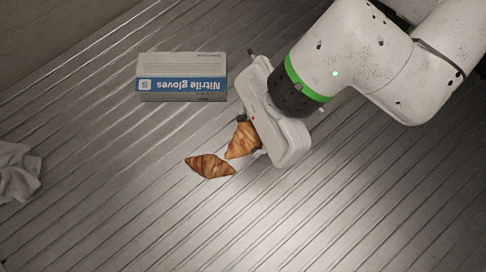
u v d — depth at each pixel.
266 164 0.918
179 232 0.864
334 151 0.944
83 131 0.952
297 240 0.862
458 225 0.877
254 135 0.677
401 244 0.862
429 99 0.491
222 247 0.854
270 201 0.889
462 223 0.879
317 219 0.877
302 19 1.068
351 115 0.970
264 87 0.618
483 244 0.864
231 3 1.068
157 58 0.935
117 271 0.835
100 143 0.930
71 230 0.874
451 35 0.474
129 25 1.040
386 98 0.503
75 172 0.905
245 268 0.841
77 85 0.984
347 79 0.501
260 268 0.841
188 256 0.854
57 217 0.871
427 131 0.956
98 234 0.860
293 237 0.864
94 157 0.930
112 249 0.850
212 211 0.880
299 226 0.883
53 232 0.860
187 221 0.872
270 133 0.620
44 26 1.046
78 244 0.864
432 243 0.866
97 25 1.178
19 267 0.837
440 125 0.957
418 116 0.510
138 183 0.899
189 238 0.860
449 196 0.911
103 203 0.890
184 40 1.027
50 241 0.854
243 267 0.841
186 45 1.022
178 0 1.069
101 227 0.867
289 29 1.044
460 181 0.911
